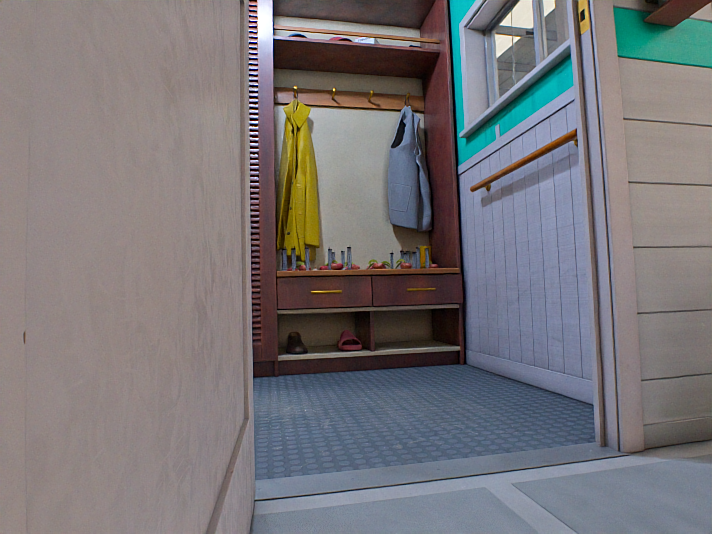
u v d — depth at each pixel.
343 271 2.017
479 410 1.288
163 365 0.235
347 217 2.447
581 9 0.987
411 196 2.369
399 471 0.851
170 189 0.258
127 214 0.185
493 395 1.472
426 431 1.106
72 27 0.136
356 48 2.249
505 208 1.781
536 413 1.233
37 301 0.115
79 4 0.140
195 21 0.337
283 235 2.353
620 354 0.910
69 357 0.132
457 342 2.169
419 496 0.745
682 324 0.962
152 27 0.223
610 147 0.939
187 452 0.286
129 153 0.188
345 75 2.499
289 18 2.457
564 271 1.429
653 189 0.970
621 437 0.904
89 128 0.149
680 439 0.937
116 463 0.166
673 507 0.665
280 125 2.408
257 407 1.405
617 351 0.914
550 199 1.494
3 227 0.089
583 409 1.253
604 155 0.940
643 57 0.990
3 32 0.088
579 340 1.363
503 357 1.815
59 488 0.123
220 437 0.429
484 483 0.790
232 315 0.553
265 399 1.516
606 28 0.959
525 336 1.656
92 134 0.151
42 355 0.117
